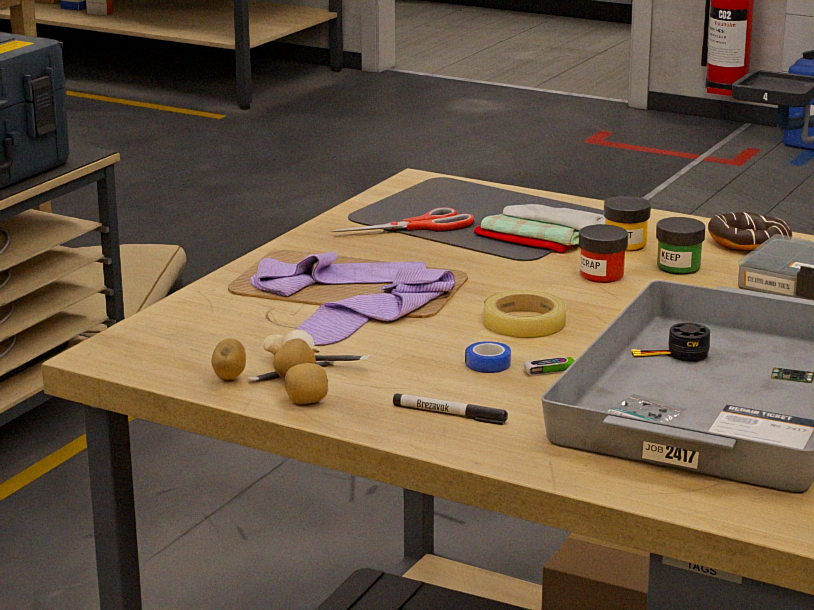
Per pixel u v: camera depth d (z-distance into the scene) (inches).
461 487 72.20
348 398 78.48
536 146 232.99
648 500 69.34
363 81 265.70
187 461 146.96
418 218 99.99
